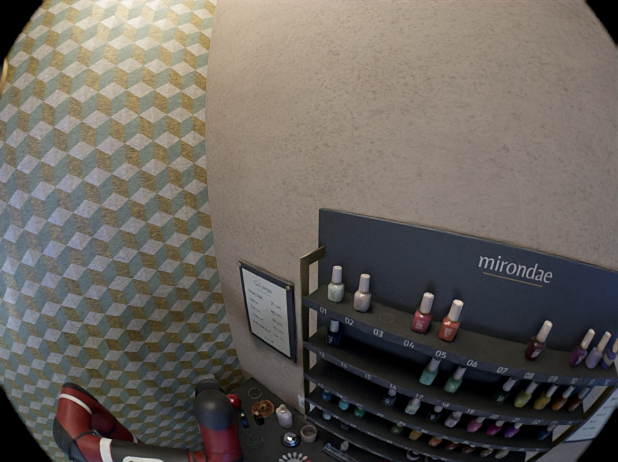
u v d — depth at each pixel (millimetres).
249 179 634
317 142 470
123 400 532
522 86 209
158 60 507
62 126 322
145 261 642
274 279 643
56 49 187
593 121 132
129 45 401
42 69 178
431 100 314
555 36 120
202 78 660
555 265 225
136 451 202
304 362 536
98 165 459
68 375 347
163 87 559
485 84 249
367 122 394
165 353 722
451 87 286
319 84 430
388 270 424
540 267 245
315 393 606
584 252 190
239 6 501
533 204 250
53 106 272
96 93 382
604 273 150
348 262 476
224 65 599
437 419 369
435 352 310
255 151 593
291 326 654
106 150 470
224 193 732
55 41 167
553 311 229
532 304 258
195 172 744
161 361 706
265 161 578
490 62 229
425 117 329
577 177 184
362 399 465
